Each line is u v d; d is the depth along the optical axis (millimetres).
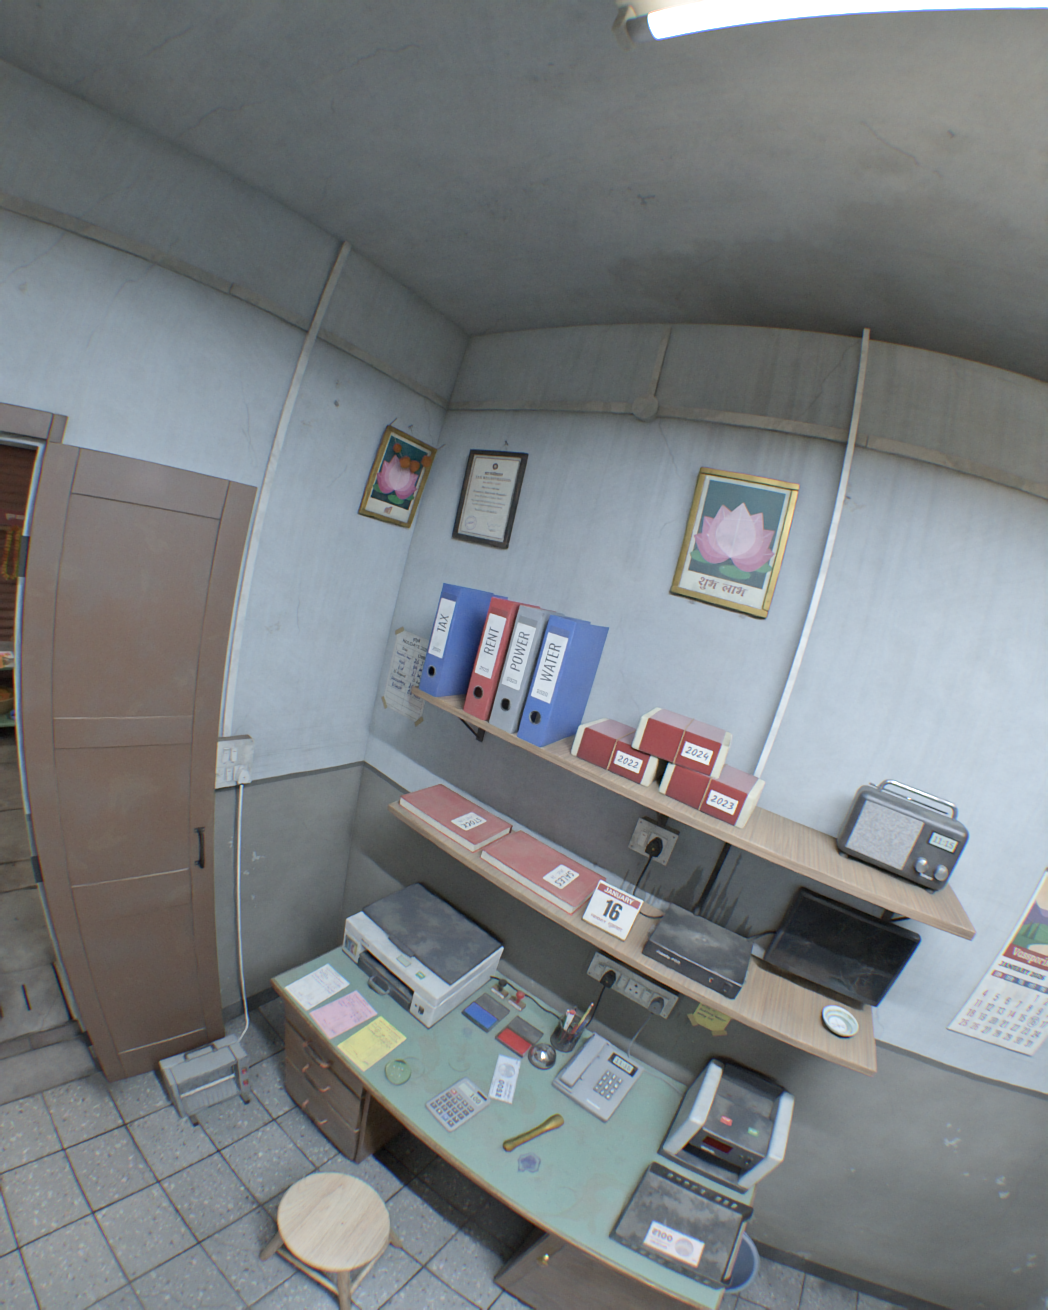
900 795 828
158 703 1015
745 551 1071
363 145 653
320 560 1410
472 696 1204
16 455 2405
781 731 1044
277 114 537
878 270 651
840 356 926
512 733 1148
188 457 977
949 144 304
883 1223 683
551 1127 898
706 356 1115
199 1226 687
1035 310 489
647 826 1178
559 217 835
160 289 746
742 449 1081
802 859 804
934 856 723
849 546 954
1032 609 720
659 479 1202
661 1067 1162
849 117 353
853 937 847
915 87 250
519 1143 840
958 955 768
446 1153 794
